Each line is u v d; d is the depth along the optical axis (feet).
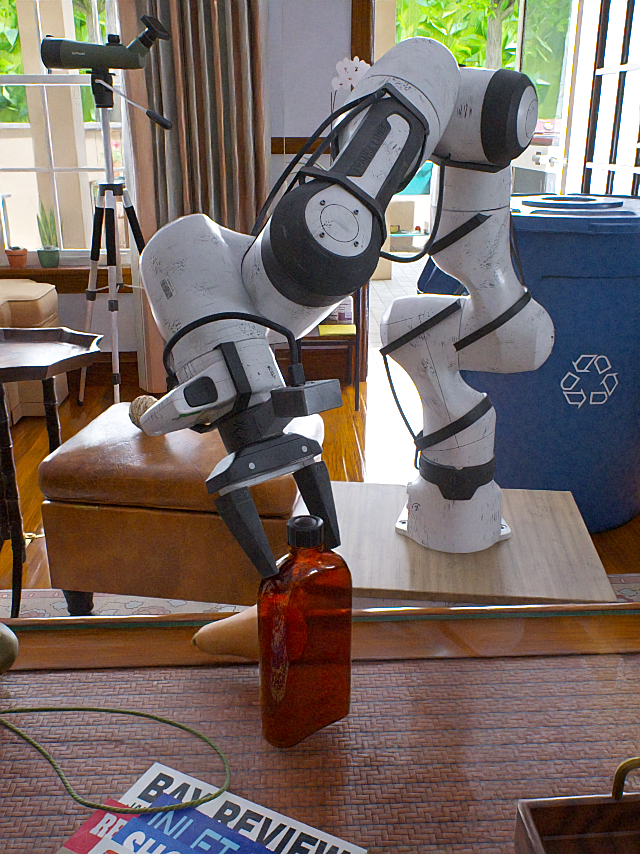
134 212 9.703
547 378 6.840
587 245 6.334
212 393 2.235
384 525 4.480
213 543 5.315
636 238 6.324
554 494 4.853
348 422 10.226
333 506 2.448
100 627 3.082
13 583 6.061
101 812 2.175
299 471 2.475
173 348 2.384
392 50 2.934
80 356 5.705
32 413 10.360
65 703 2.690
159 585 5.498
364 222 2.271
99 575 5.552
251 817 2.174
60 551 5.537
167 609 6.221
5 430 5.799
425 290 7.277
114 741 2.522
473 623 3.101
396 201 25.024
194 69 10.035
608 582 3.912
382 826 2.212
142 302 10.842
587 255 6.362
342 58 10.403
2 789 2.340
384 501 4.769
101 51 8.901
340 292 2.263
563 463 7.080
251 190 10.398
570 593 3.821
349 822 2.226
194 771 2.404
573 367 6.755
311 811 2.262
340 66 9.361
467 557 4.144
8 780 2.372
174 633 3.045
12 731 2.566
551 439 7.021
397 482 8.489
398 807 2.274
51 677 2.818
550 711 2.647
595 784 2.352
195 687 2.765
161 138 10.295
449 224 3.632
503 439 7.223
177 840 2.056
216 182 10.594
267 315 2.458
